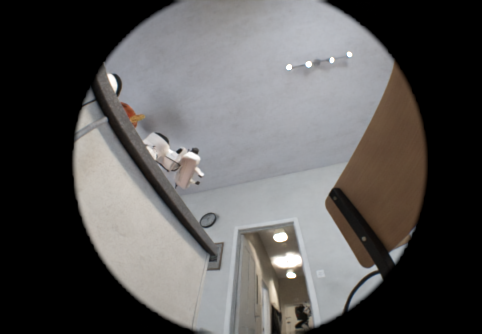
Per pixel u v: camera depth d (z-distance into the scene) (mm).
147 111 2489
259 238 4262
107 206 254
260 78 2212
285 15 1760
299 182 2859
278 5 1693
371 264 268
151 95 2346
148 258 312
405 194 227
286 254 4948
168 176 3245
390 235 243
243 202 2825
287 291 5653
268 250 4805
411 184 217
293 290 5624
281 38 1920
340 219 372
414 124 214
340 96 2303
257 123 2583
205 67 2137
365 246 269
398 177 243
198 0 1647
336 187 397
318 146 2789
